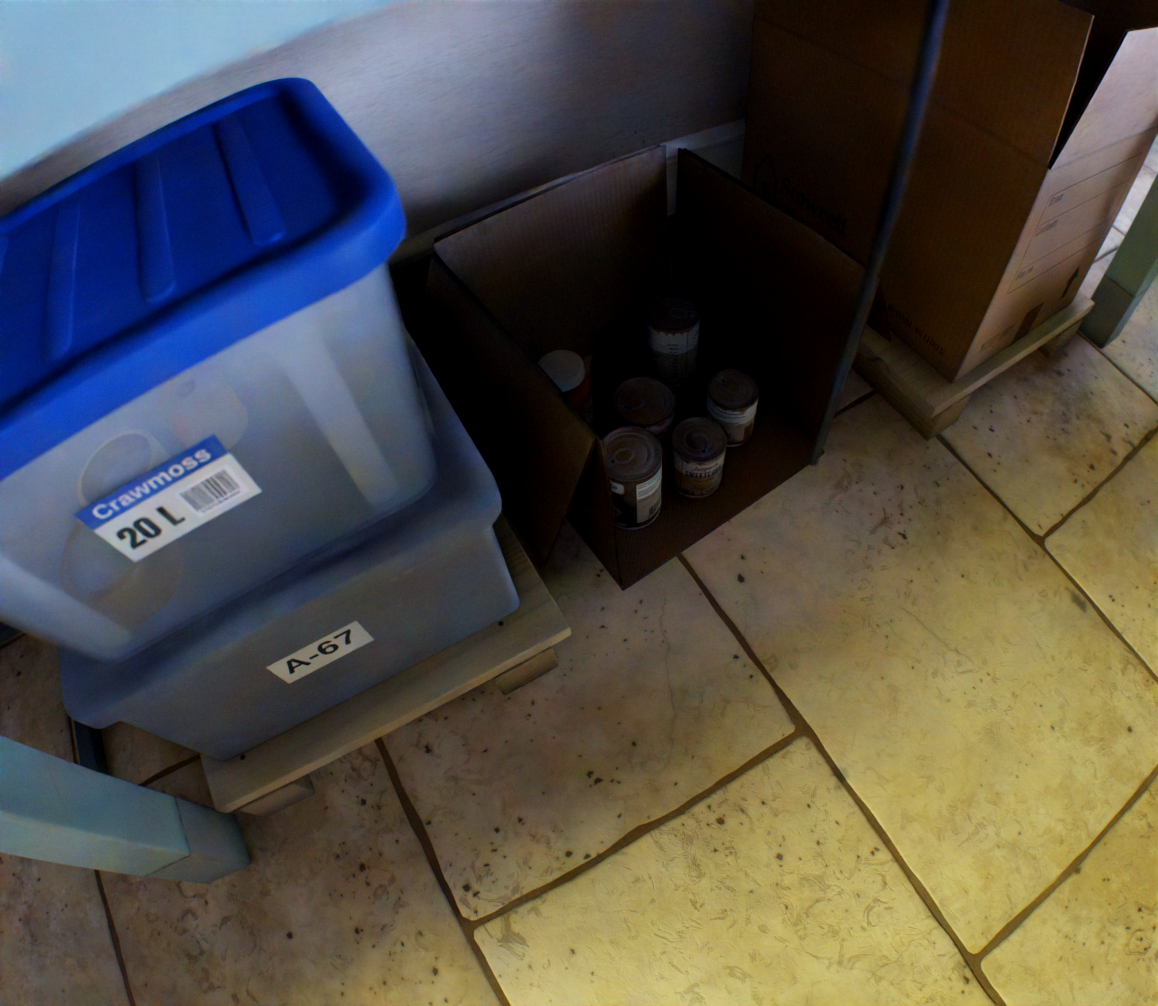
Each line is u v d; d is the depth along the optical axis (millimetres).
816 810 621
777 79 795
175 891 608
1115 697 634
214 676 495
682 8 877
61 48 133
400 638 604
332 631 537
